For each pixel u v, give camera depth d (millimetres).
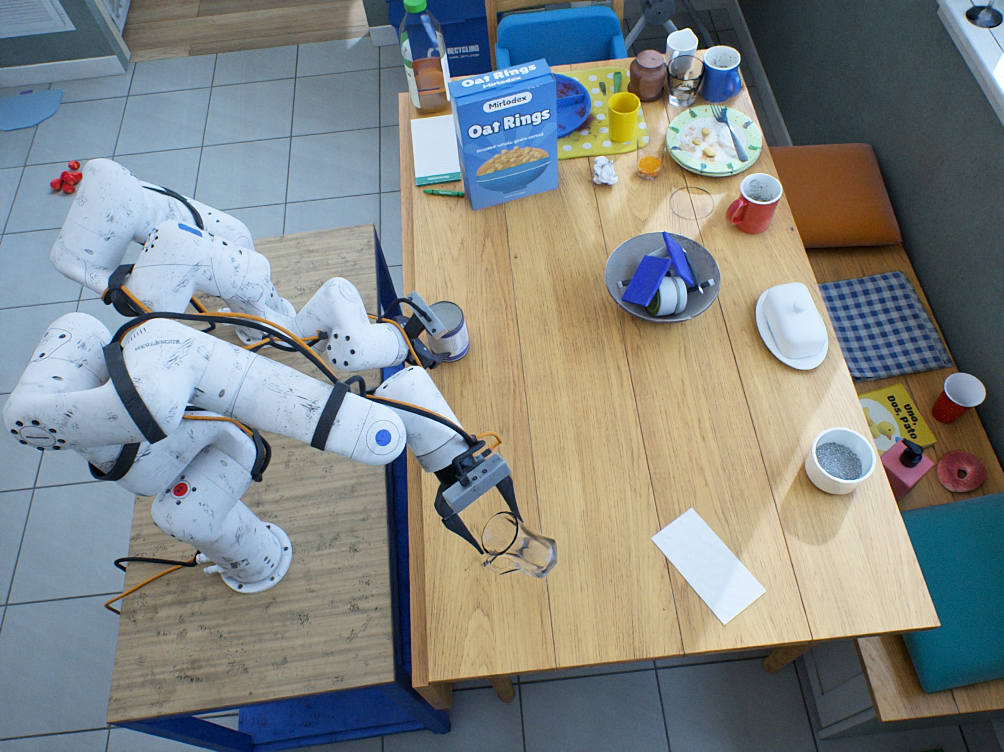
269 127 2984
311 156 2893
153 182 2870
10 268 2699
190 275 1104
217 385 914
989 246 1649
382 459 964
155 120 3042
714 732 1842
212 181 2856
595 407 1449
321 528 1405
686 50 1816
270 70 3154
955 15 1599
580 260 1625
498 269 1626
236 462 1145
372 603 1332
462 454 992
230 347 939
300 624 1321
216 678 1284
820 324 1435
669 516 1335
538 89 1492
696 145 1748
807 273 1576
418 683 1250
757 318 1509
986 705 1422
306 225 2721
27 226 2795
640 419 1432
